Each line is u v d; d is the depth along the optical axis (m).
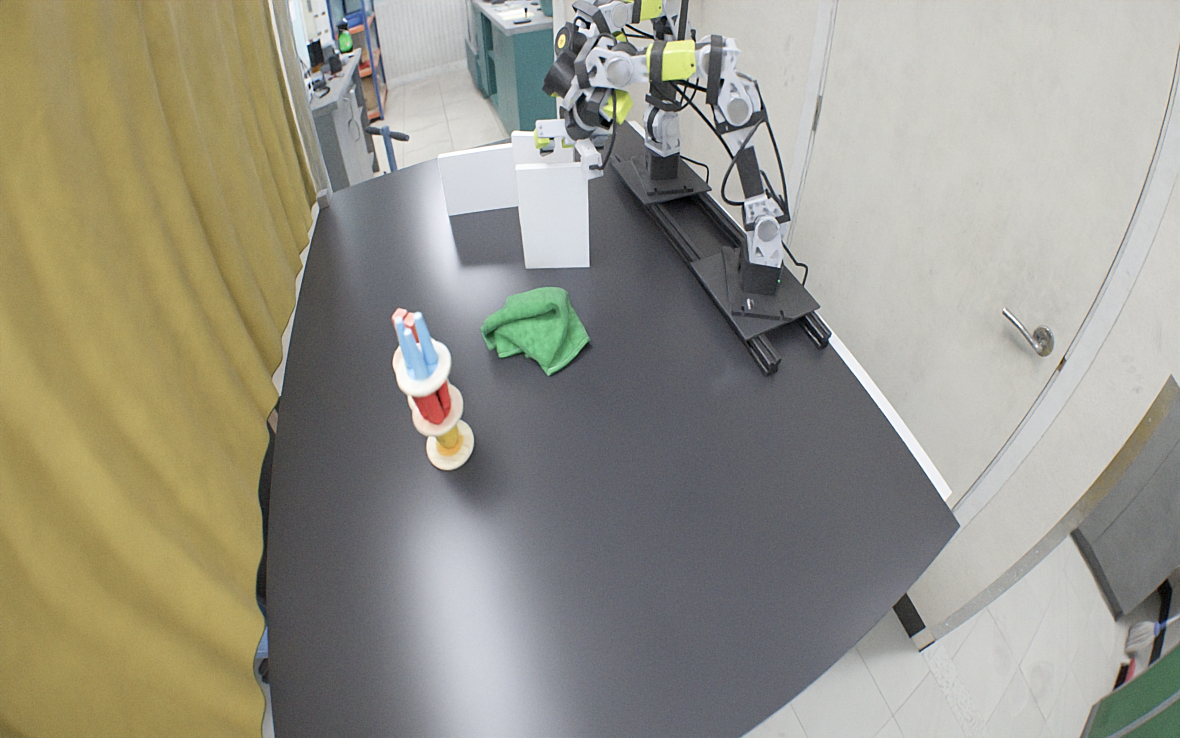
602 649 0.477
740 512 0.592
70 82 0.165
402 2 4.334
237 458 0.530
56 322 0.172
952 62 0.713
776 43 1.256
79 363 0.206
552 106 2.765
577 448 0.664
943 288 0.909
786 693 0.427
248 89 0.716
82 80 0.189
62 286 0.182
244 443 0.562
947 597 0.975
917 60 0.806
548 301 0.762
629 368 0.766
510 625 0.493
